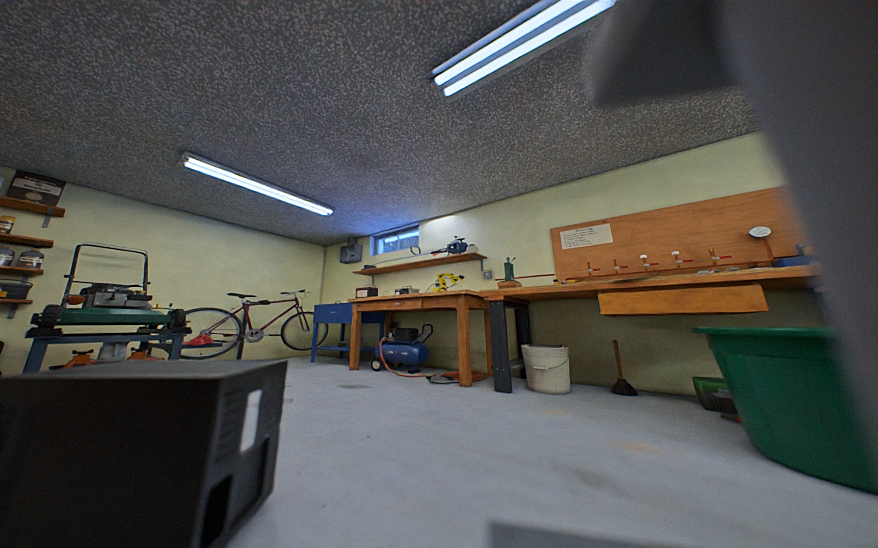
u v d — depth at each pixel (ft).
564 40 3.693
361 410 4.616
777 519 2.037
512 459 2.943
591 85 0.828
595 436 3.537
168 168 7.053
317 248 13.817
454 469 2.744
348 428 3.823
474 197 8.709
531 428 3.810
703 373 5.472
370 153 6.448
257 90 4.702
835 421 2.469
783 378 2.729
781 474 2.642
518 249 8.204
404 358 8.026
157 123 5.471
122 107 5.065
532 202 8.249
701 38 0.625
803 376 2.614
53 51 4.023
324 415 4.367
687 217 6.048
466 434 3.609
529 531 0.909
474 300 7.270
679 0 0.551
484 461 2.902
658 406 4.805
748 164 5.708
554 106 5.061
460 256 8.412
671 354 5.799
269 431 2.240
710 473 2.662
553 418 4.209
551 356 5.779
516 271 8.103
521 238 8.220
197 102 4.954
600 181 7.280
